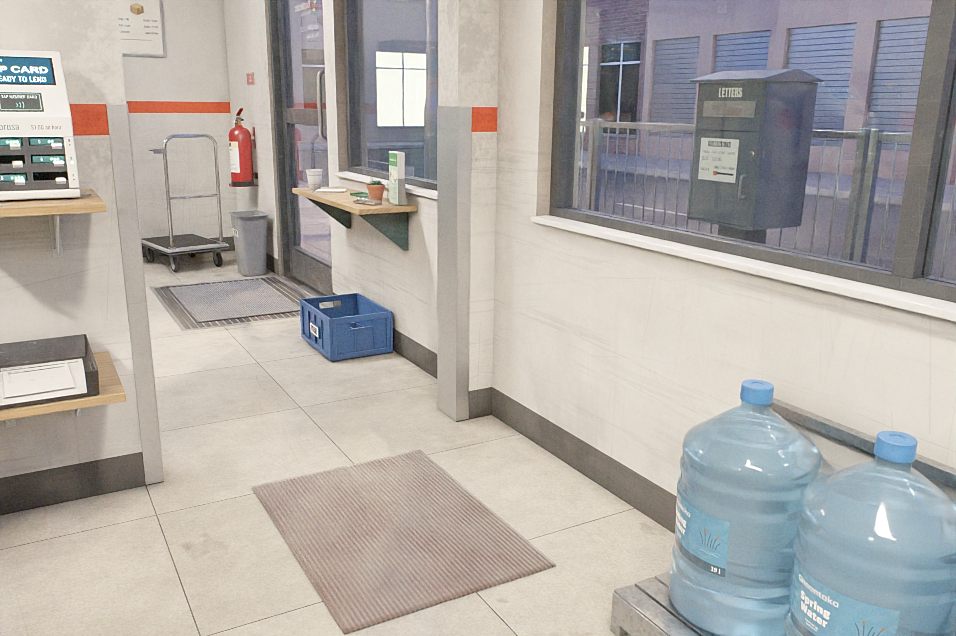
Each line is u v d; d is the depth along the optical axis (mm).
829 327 1653
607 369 2320
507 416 2857
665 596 1707
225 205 6021
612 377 2304
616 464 2335
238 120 5295
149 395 2327
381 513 2228
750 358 1847
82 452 2275
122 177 2158
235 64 5594
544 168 2522
